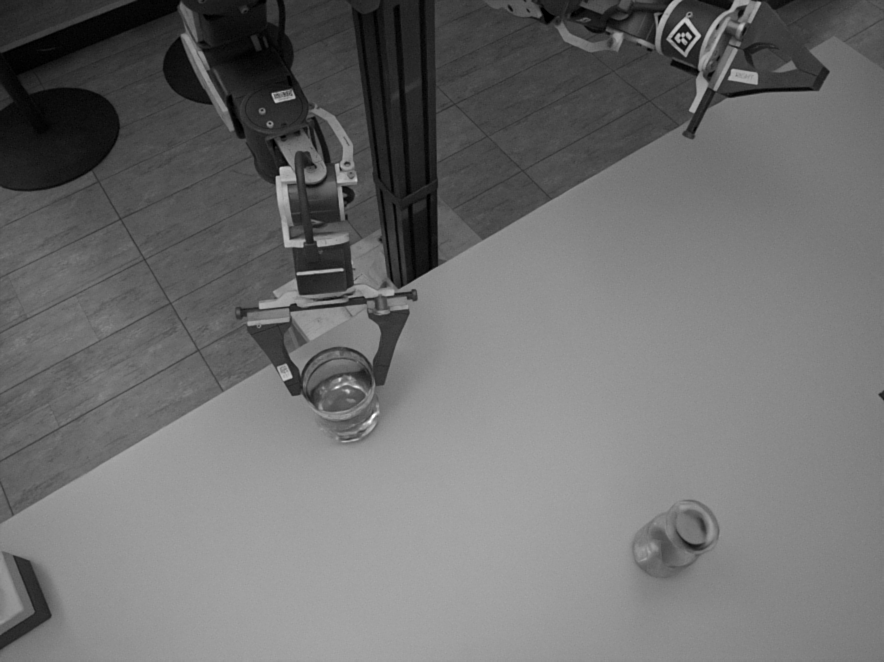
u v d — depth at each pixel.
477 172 1.933
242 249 1.791
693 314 0.838
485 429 0.760
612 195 0.930
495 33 2.235
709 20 0.617
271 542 0.697
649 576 0.684
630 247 0.887
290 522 0.707
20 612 0.611
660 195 0.932
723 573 0.686
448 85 2.109
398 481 0.730
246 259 1.775
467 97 2.084
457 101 2.074
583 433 0.759
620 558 0.692
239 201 1.871
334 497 0.720
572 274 0.865
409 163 0.815
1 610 0.610
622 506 0.719
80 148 1.940
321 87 2.099
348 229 1.827
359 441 0.752
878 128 1.002
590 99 2.086
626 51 2.199
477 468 0.738
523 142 1.992
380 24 0.639
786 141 0.986
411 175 0.833
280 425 0.760
